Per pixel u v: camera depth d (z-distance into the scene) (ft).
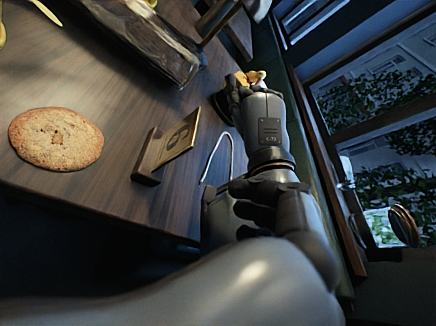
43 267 2.043
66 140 0.562
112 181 0.644
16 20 0.596
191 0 8.640
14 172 0.468
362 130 2.782
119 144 0.714
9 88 0.520
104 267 1.981
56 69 0.636
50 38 0.658
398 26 3.274
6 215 1.975
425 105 2.380
